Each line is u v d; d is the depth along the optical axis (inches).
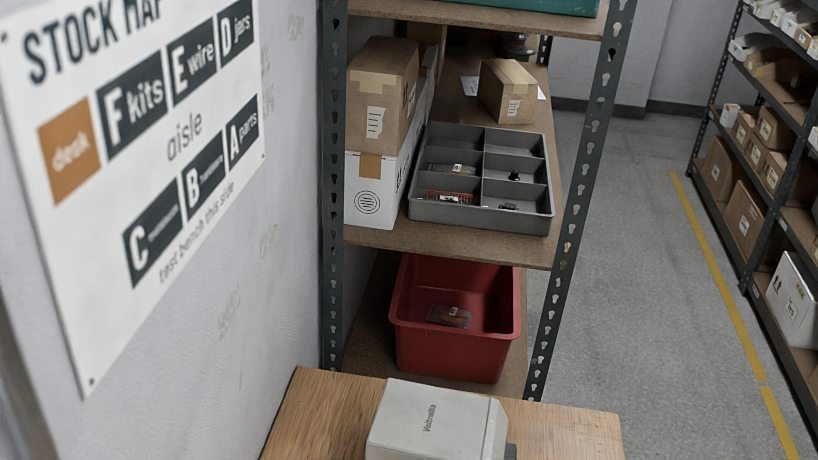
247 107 29.58
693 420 91.49
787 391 97.41
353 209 48.98
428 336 58.74
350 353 63.84
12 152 14.98
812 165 111.59
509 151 62.26
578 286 116.97
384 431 35.18
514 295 62.32
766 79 123.63
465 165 58.88
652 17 172.46
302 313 46.79
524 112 67.97
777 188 109.22
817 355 97.57
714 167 141.25
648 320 110.00
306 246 45.35
